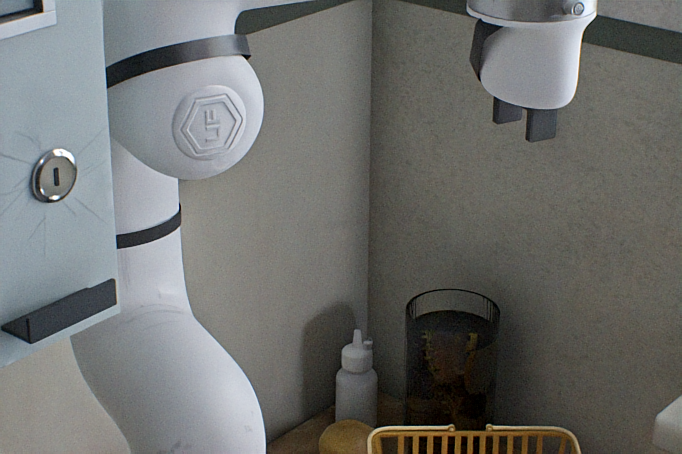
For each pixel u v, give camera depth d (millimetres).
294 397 1336
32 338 681
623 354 1212
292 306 1296
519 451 1311
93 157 710
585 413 1258
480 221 1265
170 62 731
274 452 1306
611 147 1155
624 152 1148
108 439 1154
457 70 1229
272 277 1262
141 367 861
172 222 925
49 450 1105
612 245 1184
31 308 706
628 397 1223
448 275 1309
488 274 1279
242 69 763
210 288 1201
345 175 1304
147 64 733
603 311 1211
